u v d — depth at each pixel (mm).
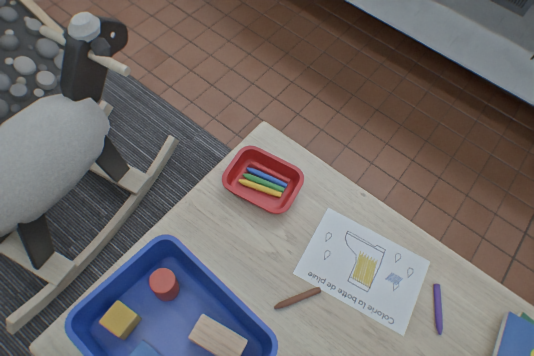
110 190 1265
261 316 662
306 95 1529
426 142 1472
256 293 679
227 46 1614
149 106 1436
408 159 1428
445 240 1288
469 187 1394
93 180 1277
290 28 1699
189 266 661
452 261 739
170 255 686
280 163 771
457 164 1437
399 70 1638
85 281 1125
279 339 647
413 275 719
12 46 1408
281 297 679
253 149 778
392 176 1388
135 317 604
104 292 603
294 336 651
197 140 1385
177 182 1300
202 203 750
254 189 768
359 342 656
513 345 648
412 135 1482
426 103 1565
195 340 593
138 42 1581
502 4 1512
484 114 1564
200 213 740
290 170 771
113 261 1159
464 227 1317
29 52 1438
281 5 1764
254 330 622
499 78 1331
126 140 1359
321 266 711
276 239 729
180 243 637
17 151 850
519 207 1373
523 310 707
